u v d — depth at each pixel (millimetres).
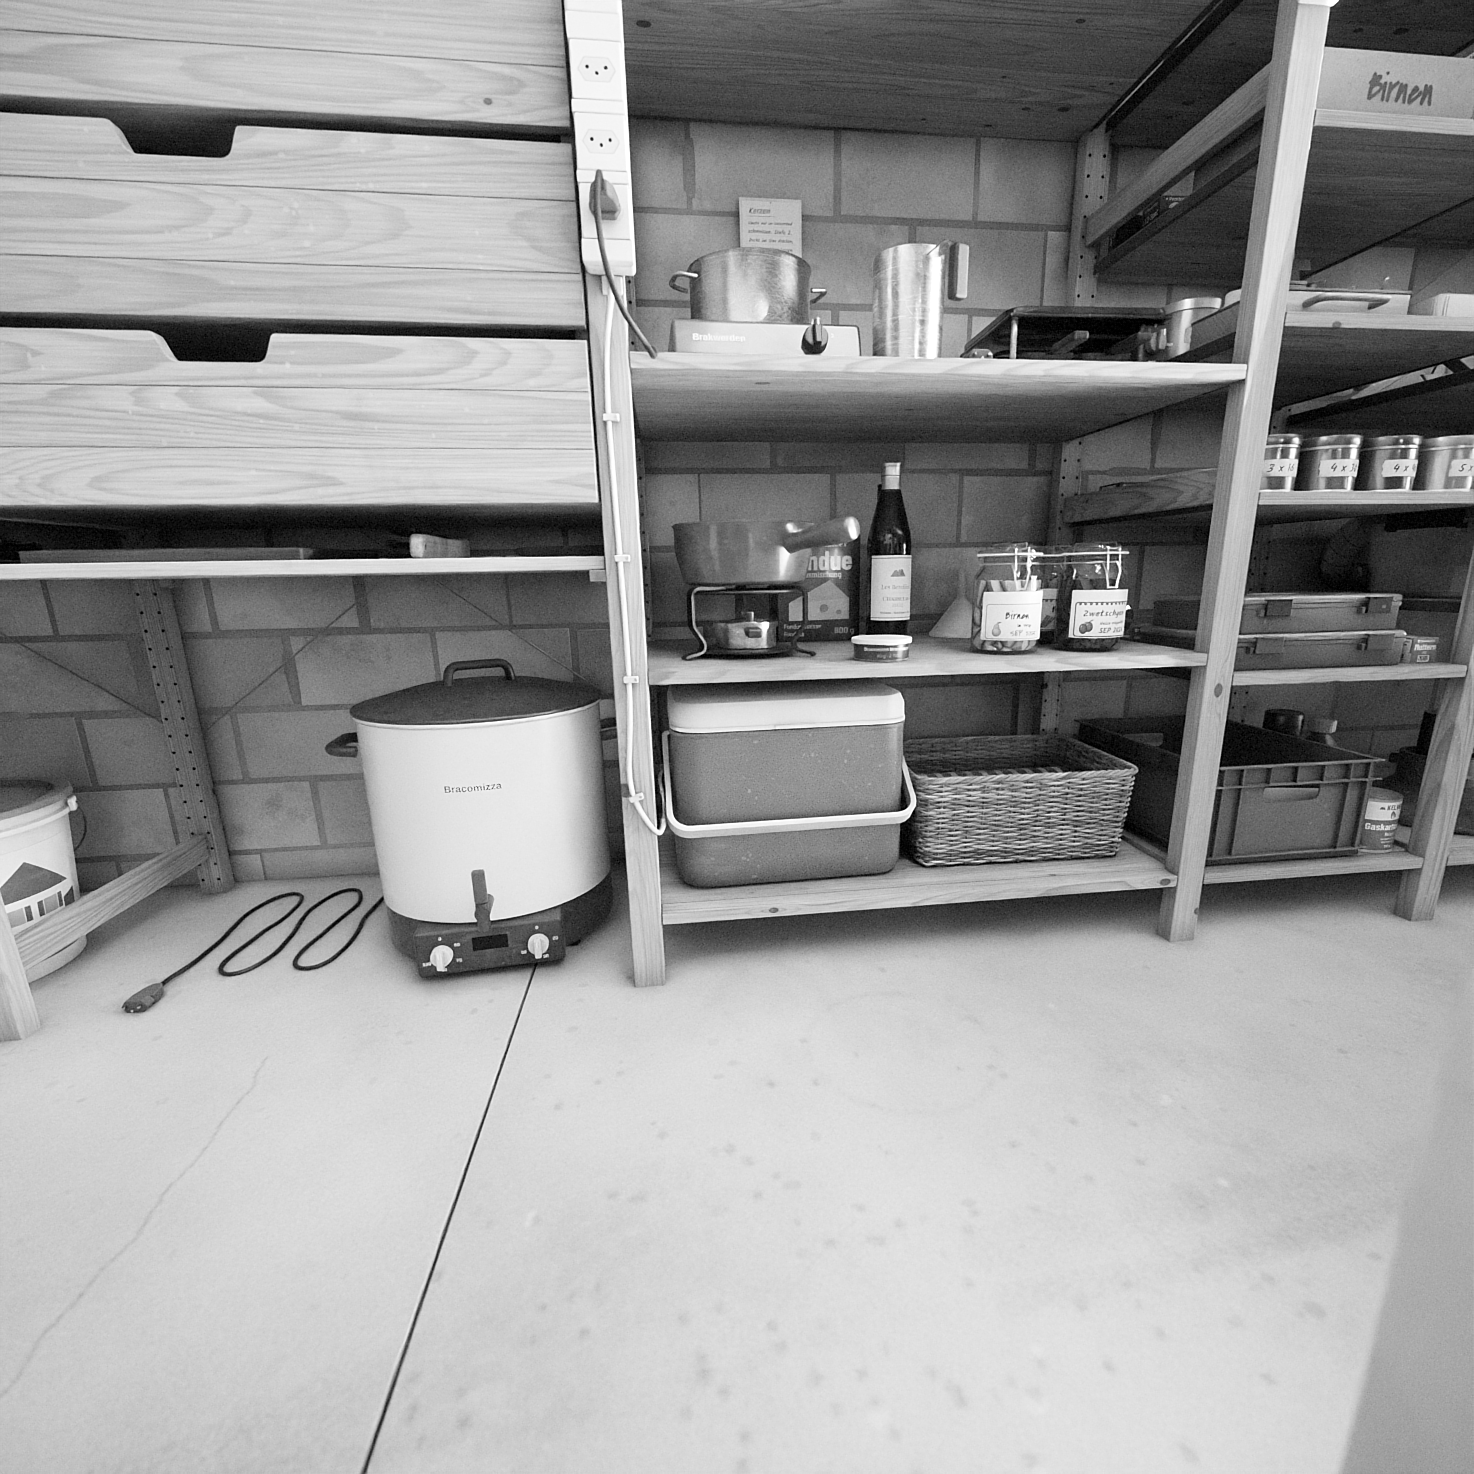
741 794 1084
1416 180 1032
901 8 997
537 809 1084
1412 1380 196
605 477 892
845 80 1141
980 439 1381
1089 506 1357
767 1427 516
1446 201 1093
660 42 1053
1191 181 1376
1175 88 1172
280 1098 852
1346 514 1238
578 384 854
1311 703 1688
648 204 1271
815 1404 530
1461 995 179
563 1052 926
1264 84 929
